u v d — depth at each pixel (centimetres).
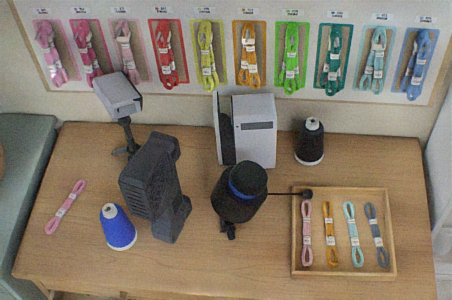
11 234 107.8
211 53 99.0
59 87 108.0
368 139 118.9
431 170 115.2
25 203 113.5
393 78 102.3
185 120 124.0
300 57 101.0
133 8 95.6
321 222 106.6
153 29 99.3
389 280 97.8
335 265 100.3
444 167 105.5
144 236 107.8
